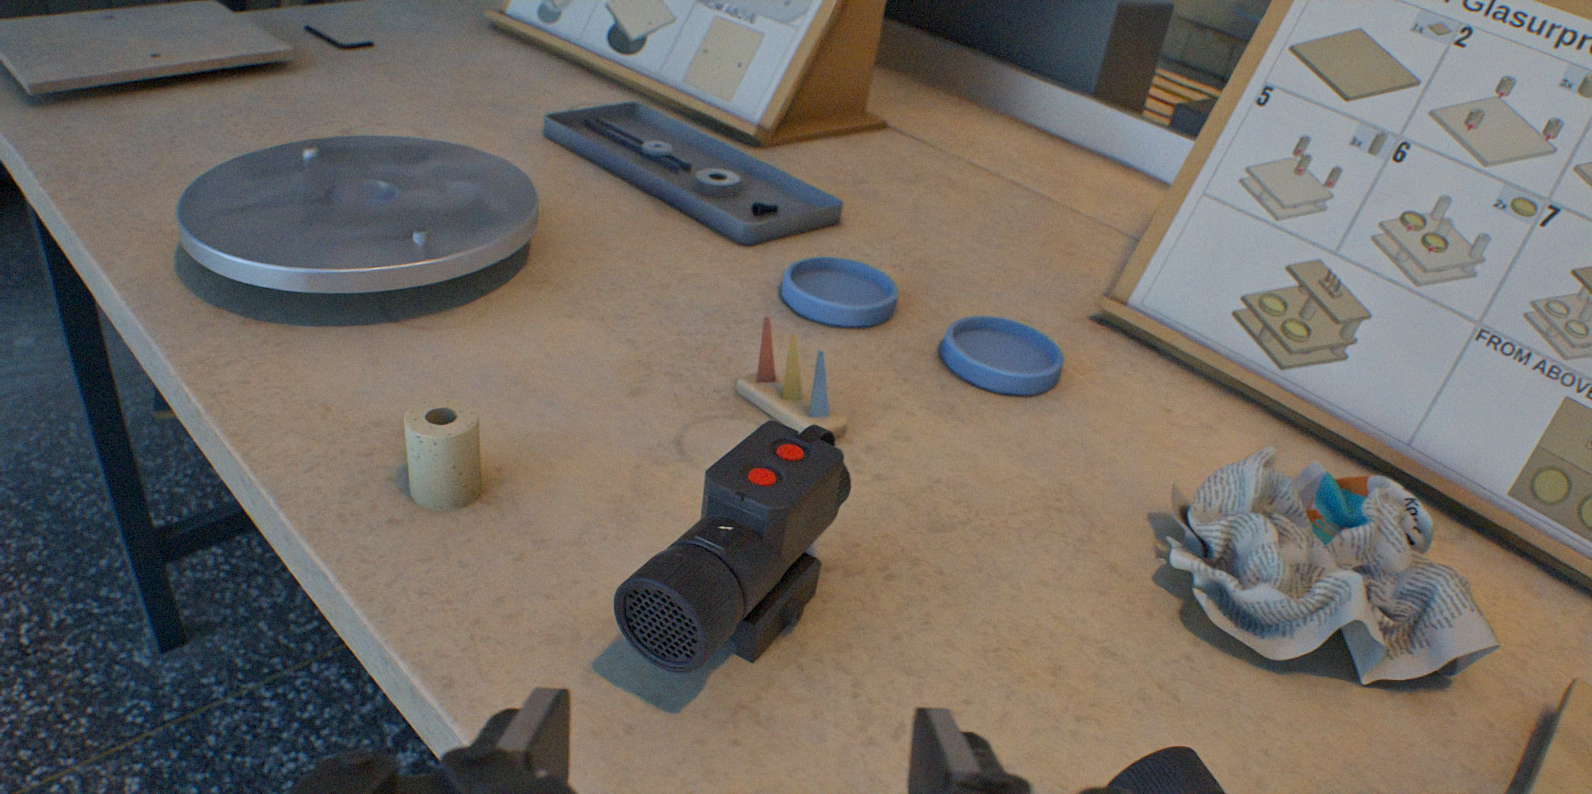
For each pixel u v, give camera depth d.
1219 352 0.692
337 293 0.596
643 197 0.778
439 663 0.390
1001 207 0.888
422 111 0.864
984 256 0.794
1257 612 0.475
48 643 1.290
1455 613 0.465
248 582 1.457
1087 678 0.445
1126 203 0.960
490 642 0.403
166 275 0.582
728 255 0.719
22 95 0.782
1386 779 0.423
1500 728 0.460
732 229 0.732
